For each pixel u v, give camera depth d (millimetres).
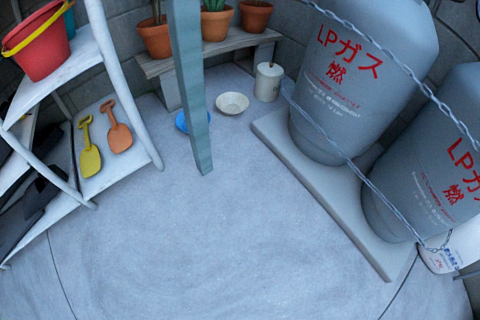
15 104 177
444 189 225
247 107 712
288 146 620
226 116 736
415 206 304
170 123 704
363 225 486
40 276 330
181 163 615
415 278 409
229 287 430
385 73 272
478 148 131
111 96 656
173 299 399
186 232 501
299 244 499
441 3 172
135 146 533
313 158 591
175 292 410
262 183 595
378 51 249
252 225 524
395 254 430
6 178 206
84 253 422
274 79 690
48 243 407
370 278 434
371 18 214
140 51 627
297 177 601
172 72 595
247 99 737
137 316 355
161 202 541
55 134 480
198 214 531
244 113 750
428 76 364
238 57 924
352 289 421
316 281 441
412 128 330
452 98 188
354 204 522
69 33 296
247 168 620
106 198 528
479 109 122
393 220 375
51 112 510
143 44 612
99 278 393
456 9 136
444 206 230
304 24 661
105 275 402
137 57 591
